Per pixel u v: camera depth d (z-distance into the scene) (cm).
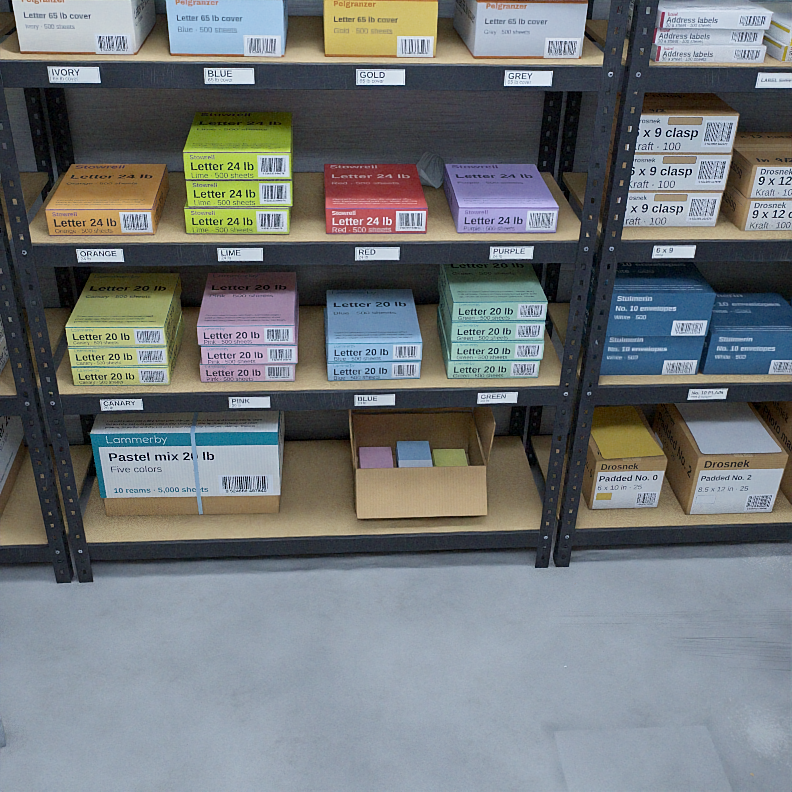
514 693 225.1
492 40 193.0
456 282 231.8
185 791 201.1
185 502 255.0
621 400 235.2
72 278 258.8
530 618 245.5
